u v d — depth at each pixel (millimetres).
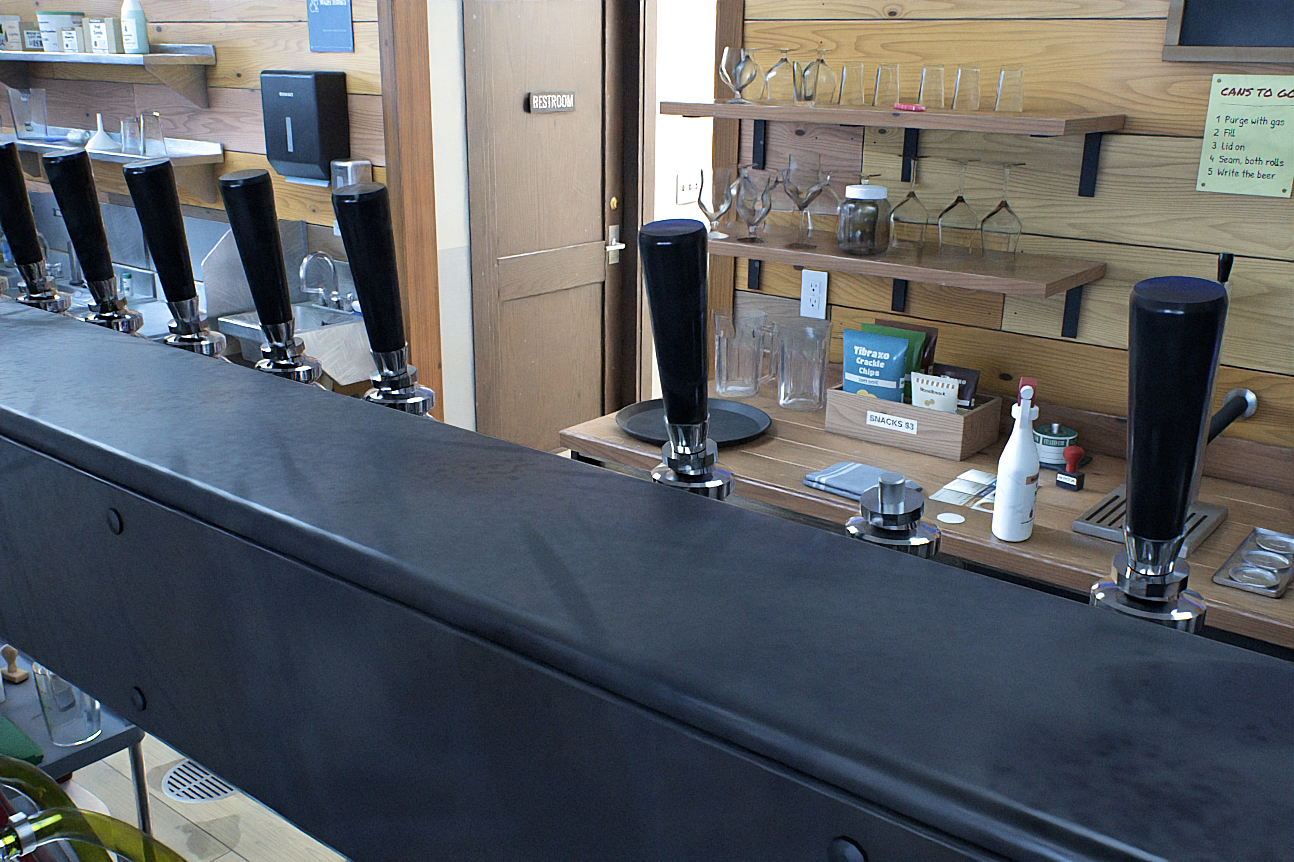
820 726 239
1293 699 251
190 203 4651
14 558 447
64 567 422
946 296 2796
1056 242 2607
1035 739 235
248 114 4291
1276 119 2289
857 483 2364
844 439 2717
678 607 288
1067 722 241
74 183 665
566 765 278
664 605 289
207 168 4473
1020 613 288
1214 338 315
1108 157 2499
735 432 2740
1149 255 2494
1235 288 2407
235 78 4289
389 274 528
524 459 390
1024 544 2149
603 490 364
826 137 2892
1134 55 2421
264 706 358
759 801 243
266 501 352
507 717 287
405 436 412
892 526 401
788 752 239
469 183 4069
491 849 303
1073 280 2416
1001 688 254
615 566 311
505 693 285
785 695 250
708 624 280
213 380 477
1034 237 2635
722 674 258
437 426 423
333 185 3937
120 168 4911
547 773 283
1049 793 218
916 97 2727
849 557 318
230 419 428
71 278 5297
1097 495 2393
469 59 3959
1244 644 1921
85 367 493
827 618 284
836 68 2833
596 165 4688
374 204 512
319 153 3896
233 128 4366
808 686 253
